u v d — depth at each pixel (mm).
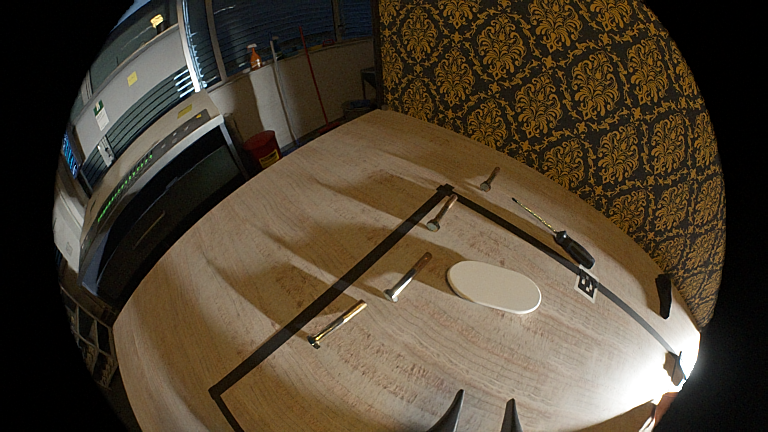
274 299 308
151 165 477
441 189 451
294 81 1732
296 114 1984
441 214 387
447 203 405
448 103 562
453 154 535
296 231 395
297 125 2071
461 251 356
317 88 1874
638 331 181
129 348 160
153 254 1019
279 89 1669
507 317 276
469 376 228
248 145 1455
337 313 297
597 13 110
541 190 446
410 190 453
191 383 183
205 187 807
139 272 807
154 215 601
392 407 208
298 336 272
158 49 402
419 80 569
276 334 271
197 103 749
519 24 272
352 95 2368
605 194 359
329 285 326
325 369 242
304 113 2049
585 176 387
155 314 251
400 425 190
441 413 197
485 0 273
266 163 1583
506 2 247
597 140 313
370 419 196
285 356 250
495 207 415
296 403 205
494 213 405
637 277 259
